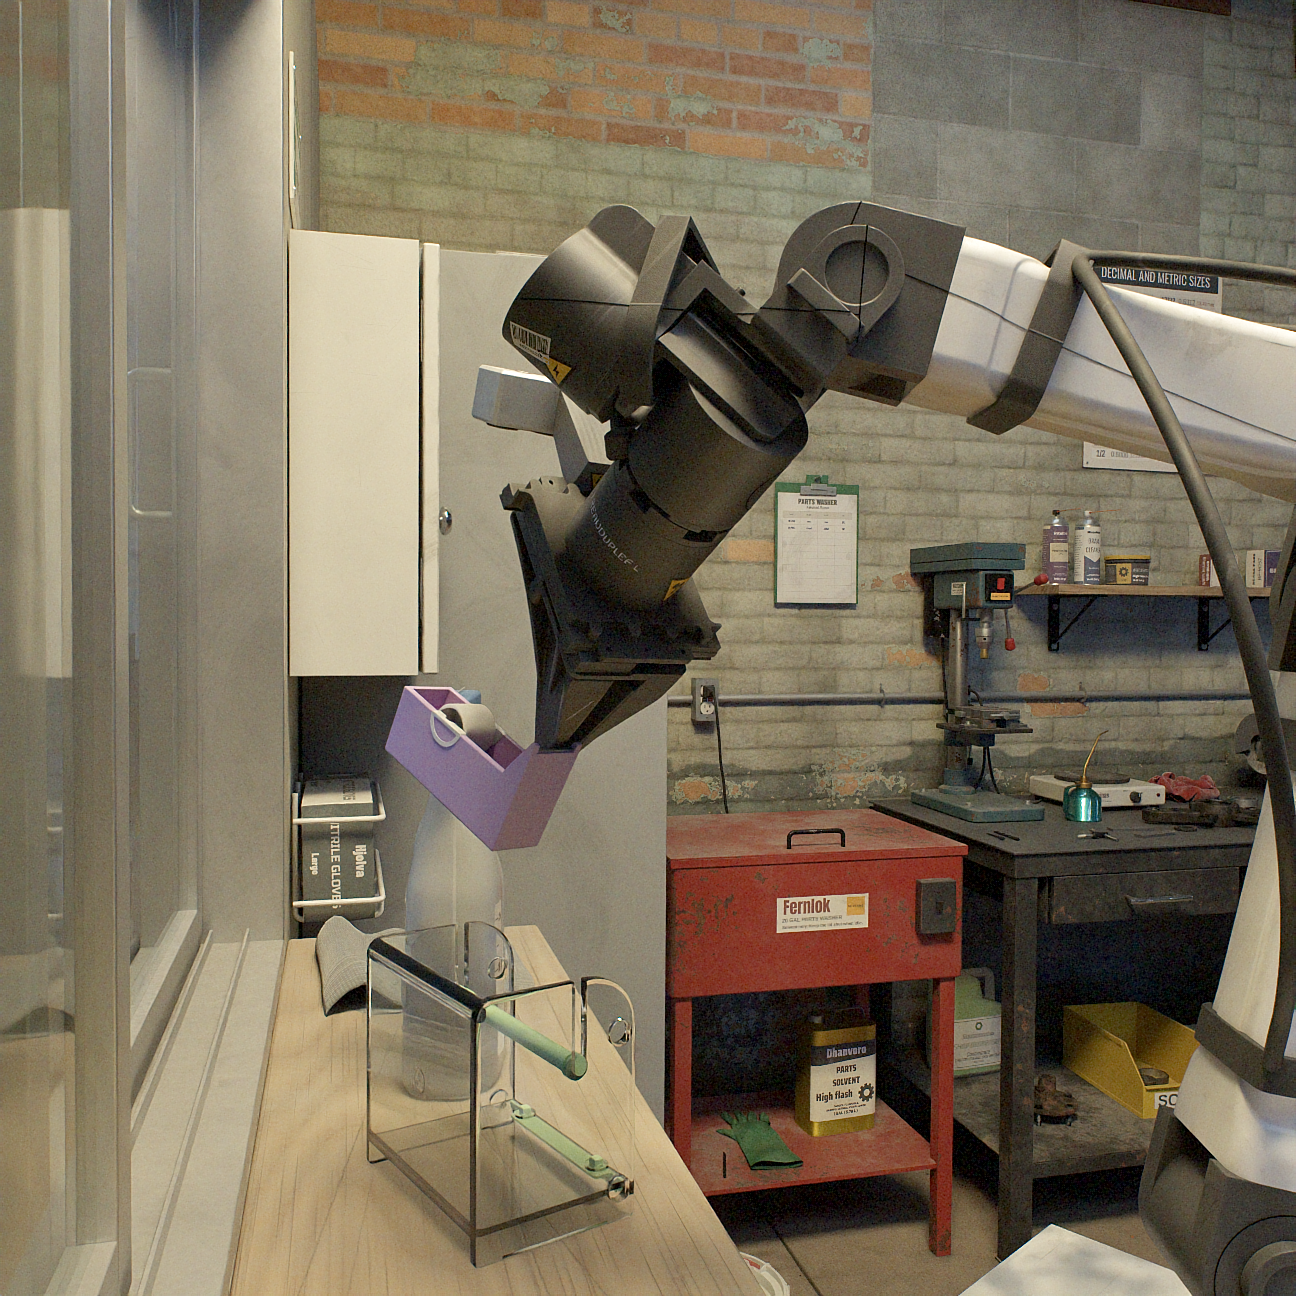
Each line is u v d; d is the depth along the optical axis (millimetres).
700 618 539
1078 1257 680
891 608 3136
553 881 1494
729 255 2995
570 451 550
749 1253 2541
